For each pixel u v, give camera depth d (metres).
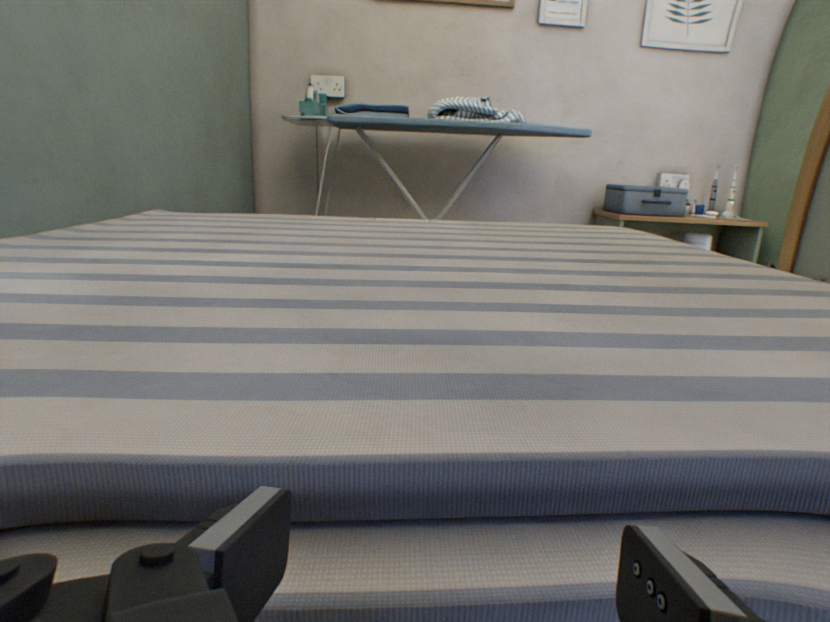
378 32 2.181
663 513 0.197
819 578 0.168
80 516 0.173
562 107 2.305
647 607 0.097
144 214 0.925
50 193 0.938
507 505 0.186
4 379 0.235
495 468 0.181
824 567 0.174
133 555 0.077
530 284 0.479
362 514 0.182
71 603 0.074
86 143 1.042
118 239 0.648
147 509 0.174
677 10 2.205
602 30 2.220
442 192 2.384
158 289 0.408
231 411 0.216
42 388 0.227
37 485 0.169
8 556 0.166
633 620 0.103
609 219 2.269
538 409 0.229
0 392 0.222
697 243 2.311
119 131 1.166
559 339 0.325
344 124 1.949
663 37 2.233
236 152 2.060
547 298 0.429
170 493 0.173
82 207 1.036
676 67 2.278
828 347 0.331
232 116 1.990
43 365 0.252
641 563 0.102
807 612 0.156
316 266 0.523
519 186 2.394
